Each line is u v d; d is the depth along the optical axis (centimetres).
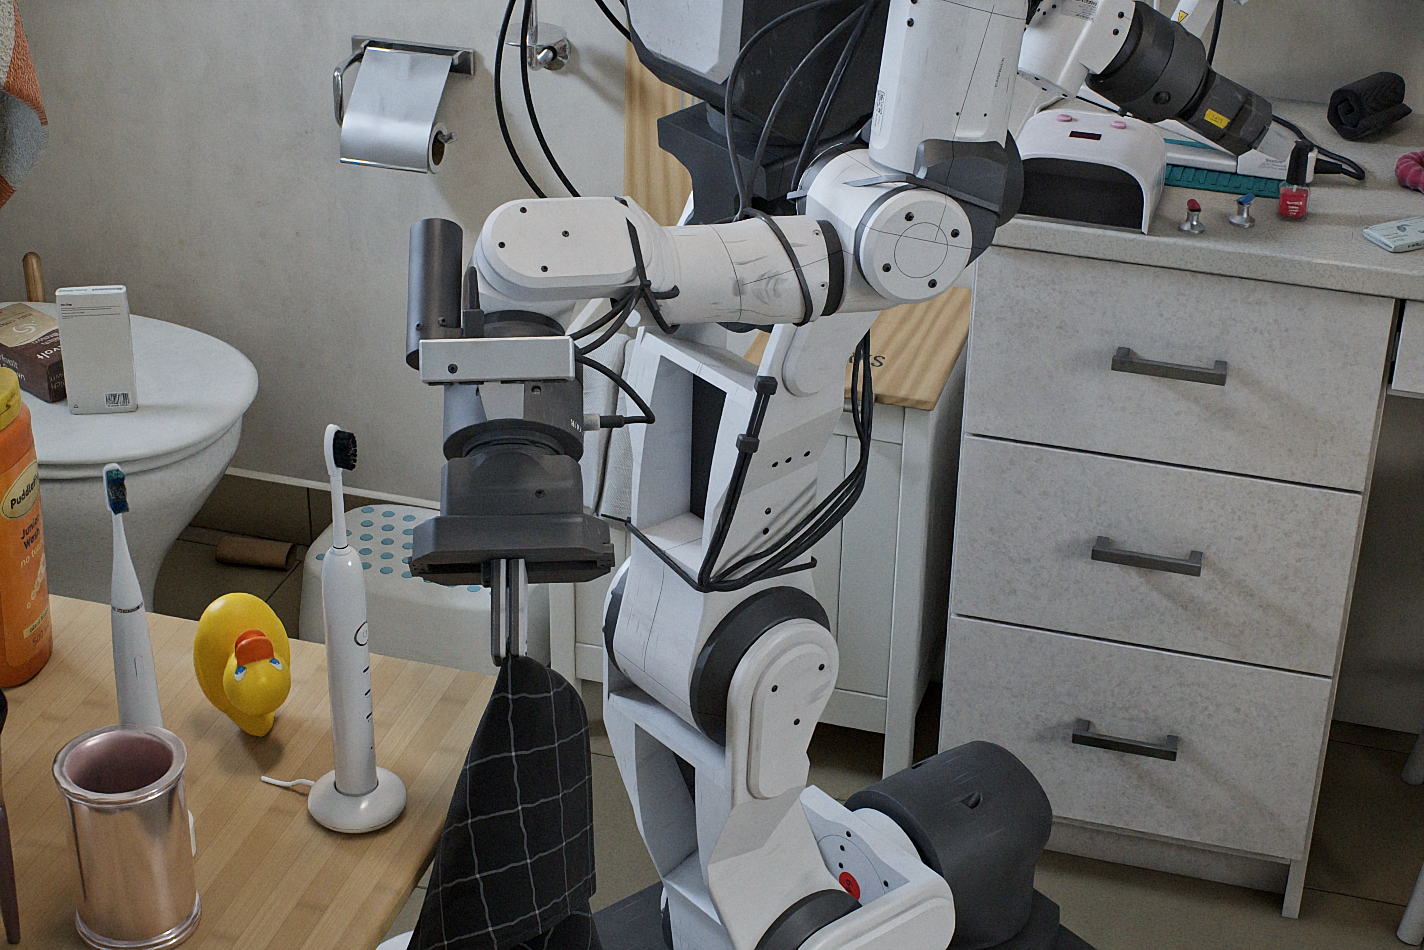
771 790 202.4
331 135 309.6
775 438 189.3
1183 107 218.6
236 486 338.7
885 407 267.9
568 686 152.2
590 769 154.5
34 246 331.0
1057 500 254.8
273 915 146.9
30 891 148.5
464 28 297.3
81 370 276.4
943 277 162.5
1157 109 217.0
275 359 328.1
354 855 152.1
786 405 188.4
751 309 162.5
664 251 158.6
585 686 311.1
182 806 141.6
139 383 286.0
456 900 149.2
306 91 307.7
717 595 196.4
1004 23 159.1
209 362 291.3
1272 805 264.4
